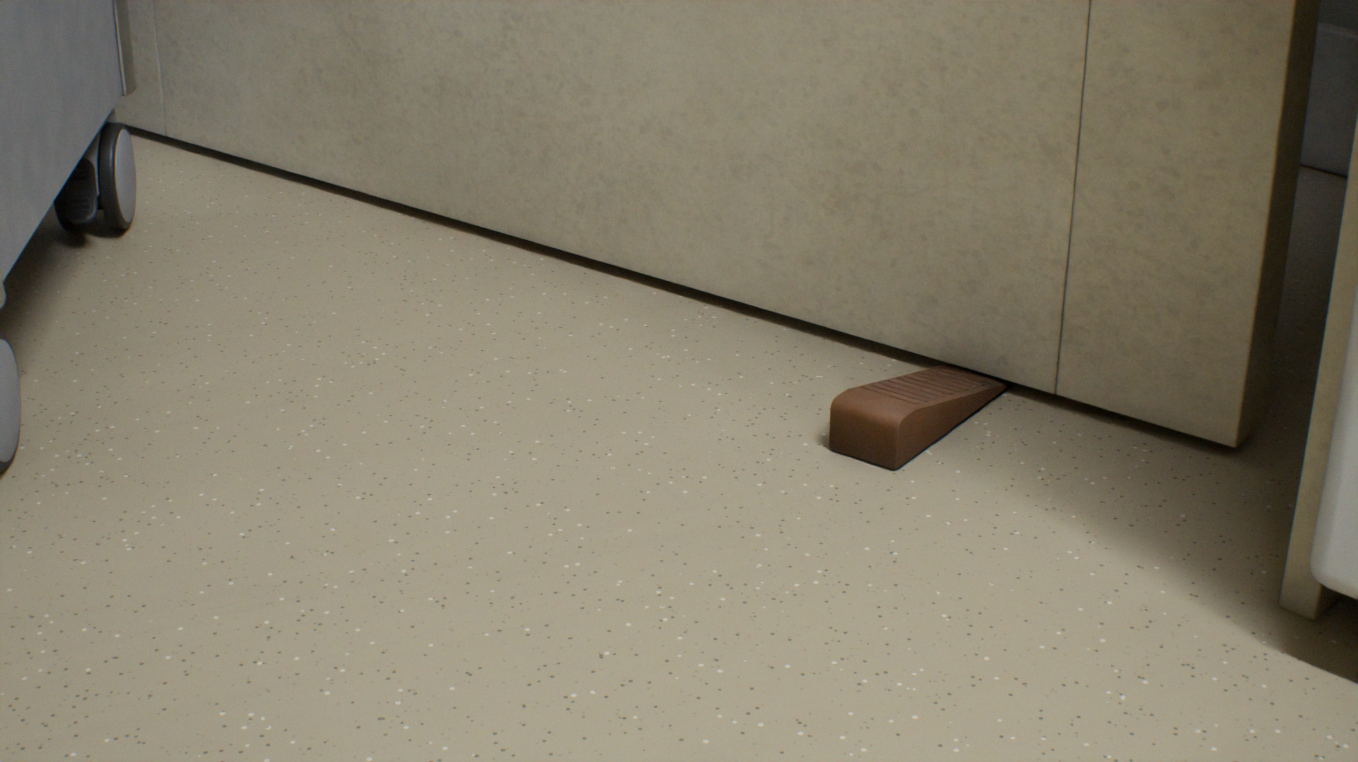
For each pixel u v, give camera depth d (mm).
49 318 1124
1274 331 951
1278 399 1020
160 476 942
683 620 822
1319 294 1155
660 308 1135
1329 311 763
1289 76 867
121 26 1223
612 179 1151
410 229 1257
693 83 1086
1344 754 727
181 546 879
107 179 1213
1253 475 940
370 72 1252
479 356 1073
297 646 803
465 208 1240
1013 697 767
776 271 1097
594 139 1149
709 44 1069
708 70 1076
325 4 1256
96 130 1162
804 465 953
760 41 1046
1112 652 796
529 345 1087
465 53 1191
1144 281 949
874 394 960
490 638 809
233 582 850
